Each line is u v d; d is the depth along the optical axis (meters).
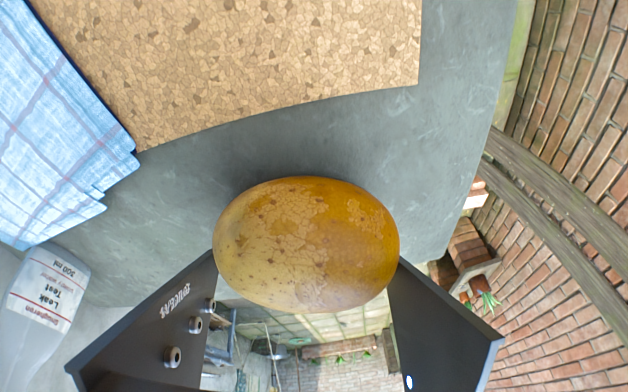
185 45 0.065
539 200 0.915
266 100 0.084
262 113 0.091
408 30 0.069
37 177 0.075
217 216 0.132
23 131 0.059
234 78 0.076
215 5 0.058
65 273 0.136
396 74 0.081
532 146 0.896
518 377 1.104
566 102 0.644
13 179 0.072
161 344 0.053
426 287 0.069
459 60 0.079
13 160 0.065
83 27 0.051
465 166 0.122
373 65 0.078
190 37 0.064
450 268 1.965
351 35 0.070
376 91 0.089
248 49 0.070
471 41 0.074
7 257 0.139
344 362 4.098
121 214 0.122
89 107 0.066
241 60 0.072
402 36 0.070
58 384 0.154
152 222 0.130
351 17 0.066
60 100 0.061
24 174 0.072
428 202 0.142
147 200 0.117
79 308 0.215
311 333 3.537
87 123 0.070
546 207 0.871
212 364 1.881
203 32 0.063
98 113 0.069
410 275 0.081
